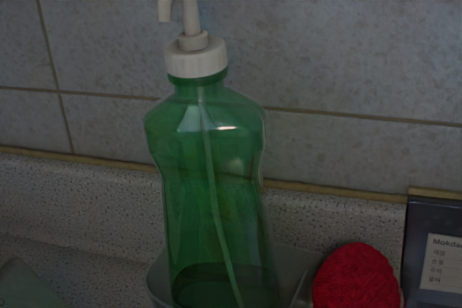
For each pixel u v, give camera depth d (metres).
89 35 0.470
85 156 0.535
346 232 0.457
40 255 0.562
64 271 0.540
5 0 0.480
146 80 0.474
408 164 0.433
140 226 0.530
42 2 0.469
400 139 0.425
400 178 0.441
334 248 0.469
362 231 0.452
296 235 0.475
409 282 0.466
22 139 0.555
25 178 0.551
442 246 0.438
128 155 0.519
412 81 0.400
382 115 0.420
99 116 0.508
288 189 0.471
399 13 0.380
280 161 0.469
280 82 0.435
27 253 0.566
